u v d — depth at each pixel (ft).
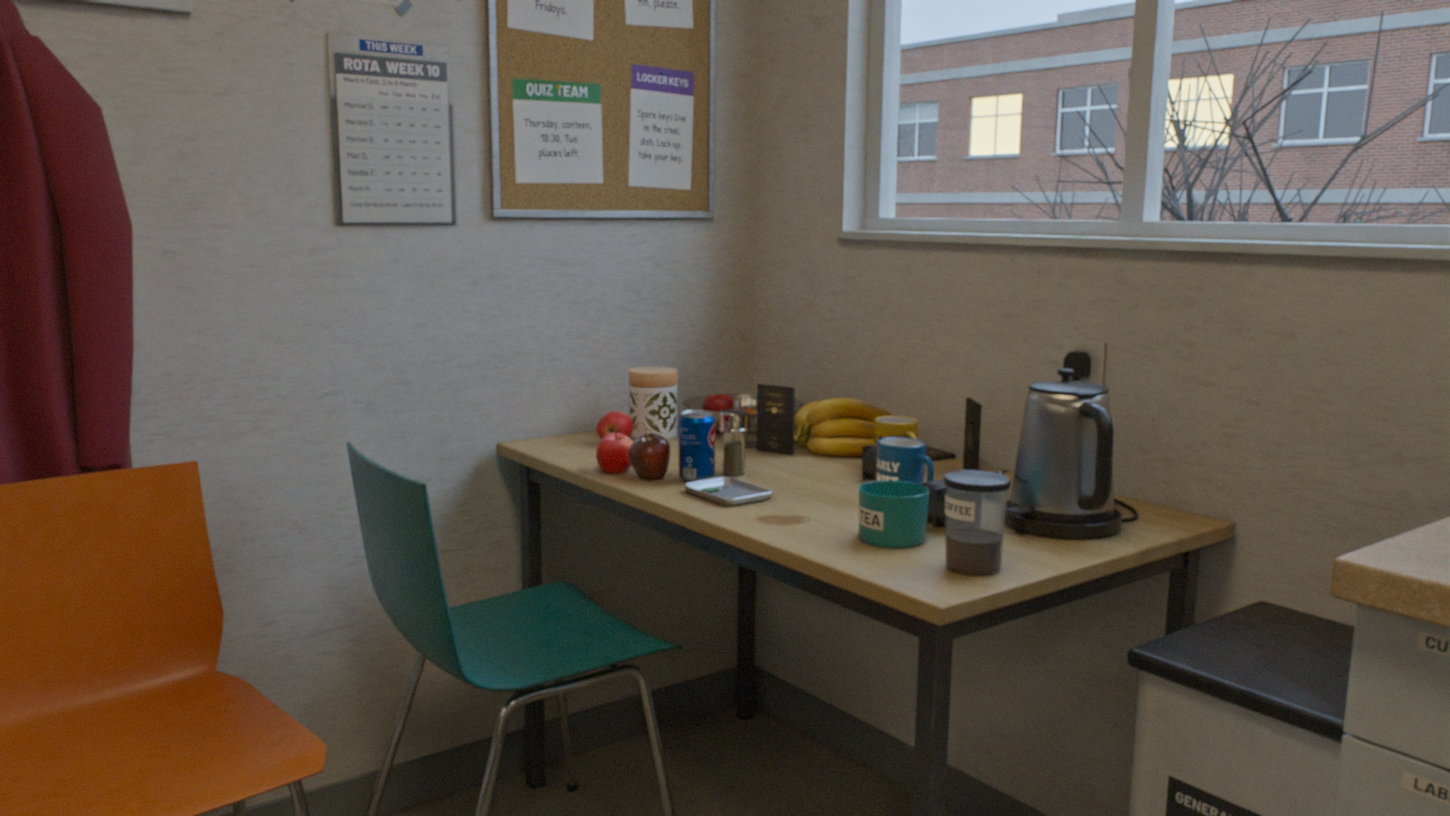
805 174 8.201
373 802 7.018
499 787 7.921
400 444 7.259
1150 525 5.699
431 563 5.698
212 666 6.035
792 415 7.214
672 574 8.717
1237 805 4.583
